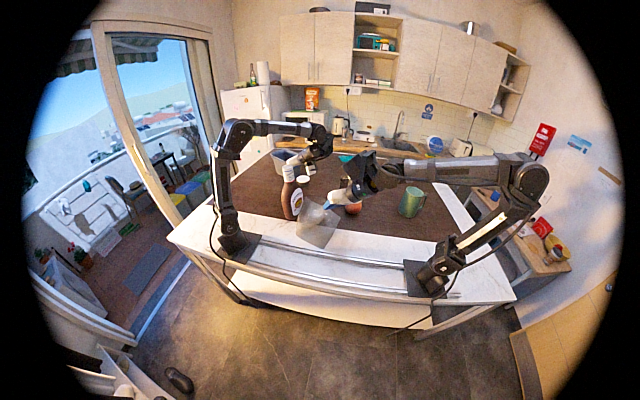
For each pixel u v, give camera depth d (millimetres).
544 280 675
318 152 586
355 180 412
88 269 975
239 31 1274
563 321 364
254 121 370
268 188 892
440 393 599
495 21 700
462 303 402
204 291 1163
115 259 1200
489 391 497
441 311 1066
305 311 932
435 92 1183
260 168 1101
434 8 857
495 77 906
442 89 1148
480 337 830
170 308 981
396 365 800
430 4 842
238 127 332
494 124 1374
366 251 573
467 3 703
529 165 154
